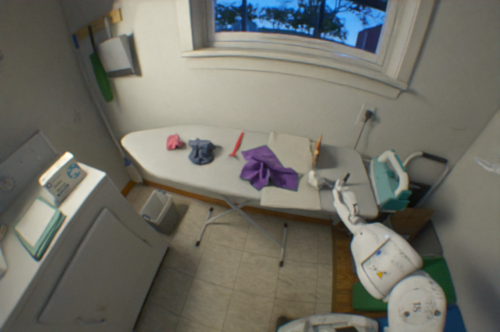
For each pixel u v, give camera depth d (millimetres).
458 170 585
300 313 854
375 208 484
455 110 446
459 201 545
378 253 205
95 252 464
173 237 1249
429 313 95
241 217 1418
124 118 1026
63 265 329
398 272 161
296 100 705
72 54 669
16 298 151
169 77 751
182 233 1282
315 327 595
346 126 722
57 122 709
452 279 434
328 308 857
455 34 268
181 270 1061
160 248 999
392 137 678
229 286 1003
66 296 293
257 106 773
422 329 90
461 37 260
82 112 899
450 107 452
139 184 1631
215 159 650
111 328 478
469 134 469
